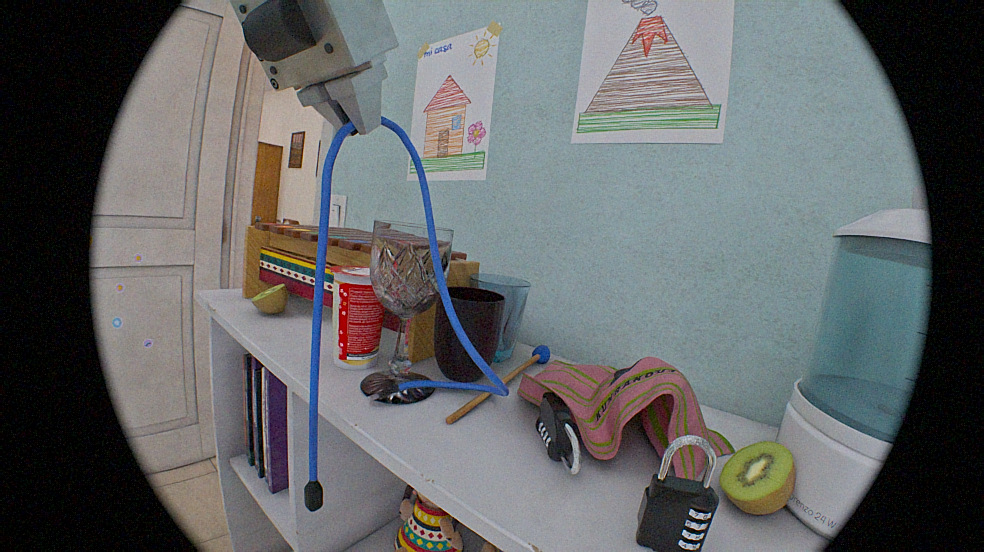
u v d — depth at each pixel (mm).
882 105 329
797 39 377
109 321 1091
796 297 393
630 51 493
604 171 521
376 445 282
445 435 307
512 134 608
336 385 362
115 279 1102
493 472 268
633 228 499
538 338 587
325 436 462
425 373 423
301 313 567
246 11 207
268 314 535
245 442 663
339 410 318
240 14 211
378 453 281
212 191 1363
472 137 655
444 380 413
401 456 270
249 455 642
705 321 450
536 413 367
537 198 583
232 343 635
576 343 550
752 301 419
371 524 554
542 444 314
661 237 479
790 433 262
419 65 732
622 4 495
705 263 449
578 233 545
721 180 436
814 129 376
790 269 396
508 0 607
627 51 495
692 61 448
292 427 422
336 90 231
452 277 481
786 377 398
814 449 231
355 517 524
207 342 1434
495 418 347
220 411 629
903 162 321
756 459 257
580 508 240
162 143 1173
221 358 621
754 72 408
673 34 459
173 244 1271
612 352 519
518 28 597
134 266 1165
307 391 344
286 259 561
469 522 228
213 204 1375
